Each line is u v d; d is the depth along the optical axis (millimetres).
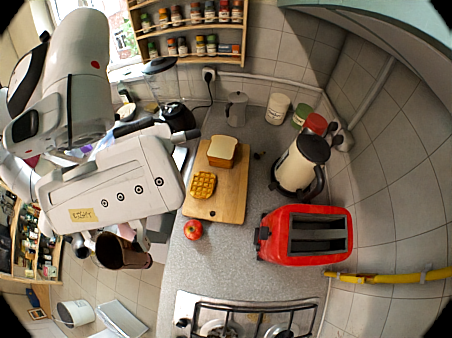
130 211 112
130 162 110
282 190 523
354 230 329
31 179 169
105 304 614
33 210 599
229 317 303
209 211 486
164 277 374
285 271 389
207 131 691
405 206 159
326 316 254
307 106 638
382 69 209
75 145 104
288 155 437
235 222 468
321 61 482
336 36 350
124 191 109
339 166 484
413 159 150
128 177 111
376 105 273
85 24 51
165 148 122
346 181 428
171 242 440
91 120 87
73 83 64
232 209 491
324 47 418
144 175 113
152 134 122
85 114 79
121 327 481
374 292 145
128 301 826
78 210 94
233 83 701
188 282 372
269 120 713
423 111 104
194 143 654
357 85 350
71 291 646
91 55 74
